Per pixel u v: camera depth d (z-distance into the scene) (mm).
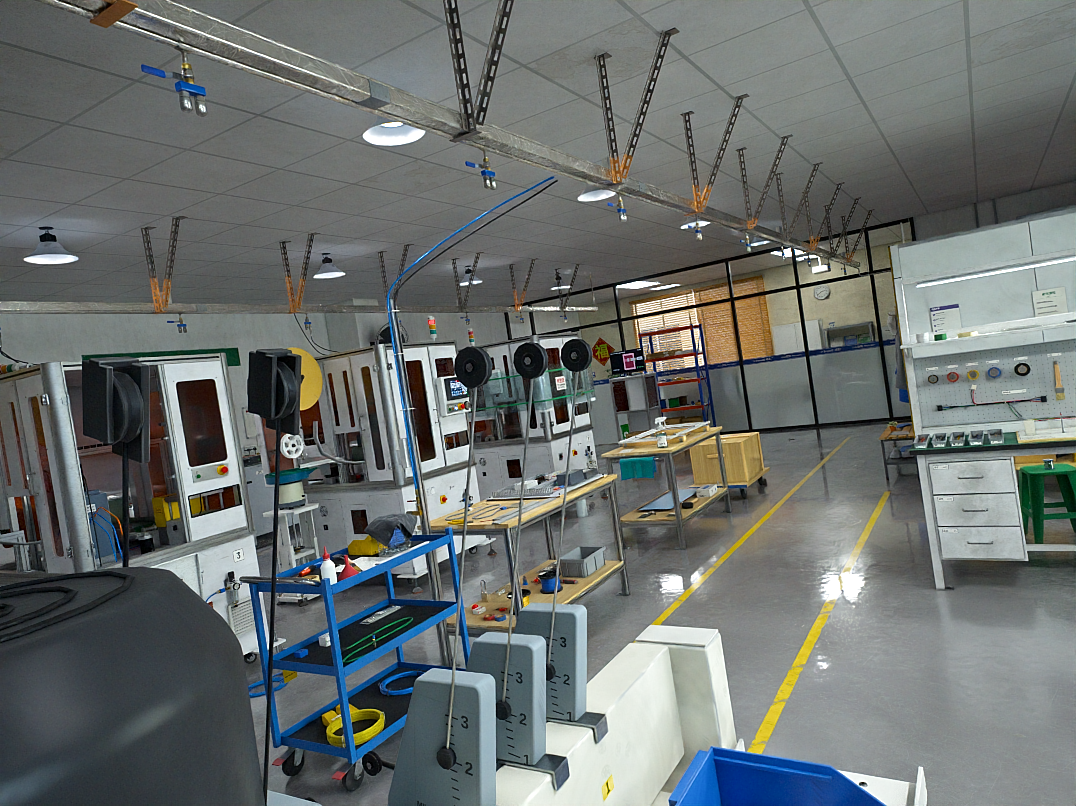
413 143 4404
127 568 201
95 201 4649
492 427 8675
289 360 353
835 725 2846
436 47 3232
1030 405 4104
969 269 4176
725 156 5796
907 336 4370
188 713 153
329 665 2984
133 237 5602
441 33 3114
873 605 3993
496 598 4270
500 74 3610
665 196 4170
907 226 11930
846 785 657
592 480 4572
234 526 4358
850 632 3683
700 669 805
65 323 7793
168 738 148
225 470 4302
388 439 5618
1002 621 3574
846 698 3039
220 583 4264
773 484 7703
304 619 5348
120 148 3860
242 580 2957
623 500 8048
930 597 3996
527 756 607
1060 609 3625
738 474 7212
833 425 11779
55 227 5081
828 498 6687
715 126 4980
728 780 715
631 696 731
